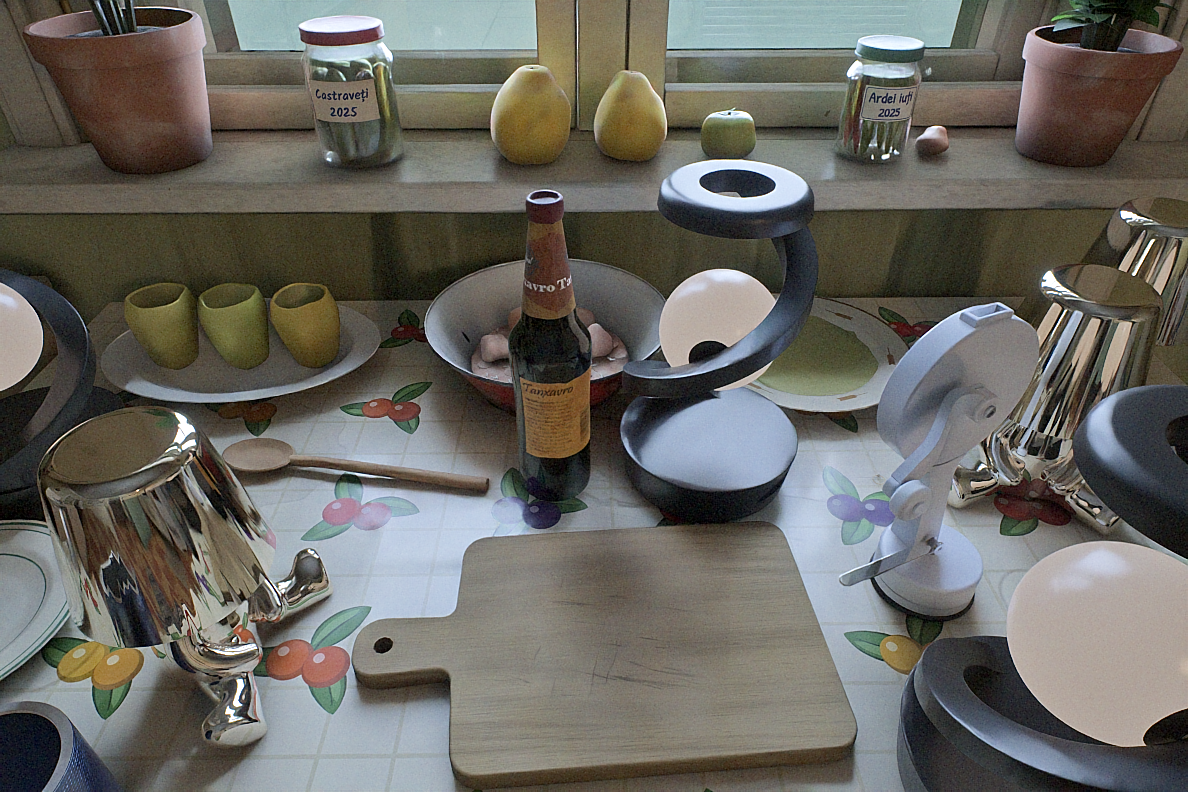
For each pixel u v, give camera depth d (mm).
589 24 858
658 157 854
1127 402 341
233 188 796
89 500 411
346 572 618
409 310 956
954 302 968
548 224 536
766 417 706
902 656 554
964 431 539
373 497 688
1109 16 743
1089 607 360
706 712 500
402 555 633
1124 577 361
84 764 404
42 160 850
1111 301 568
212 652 506
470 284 862
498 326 882
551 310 569
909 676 491
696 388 573
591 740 485
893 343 853
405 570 620
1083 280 594
